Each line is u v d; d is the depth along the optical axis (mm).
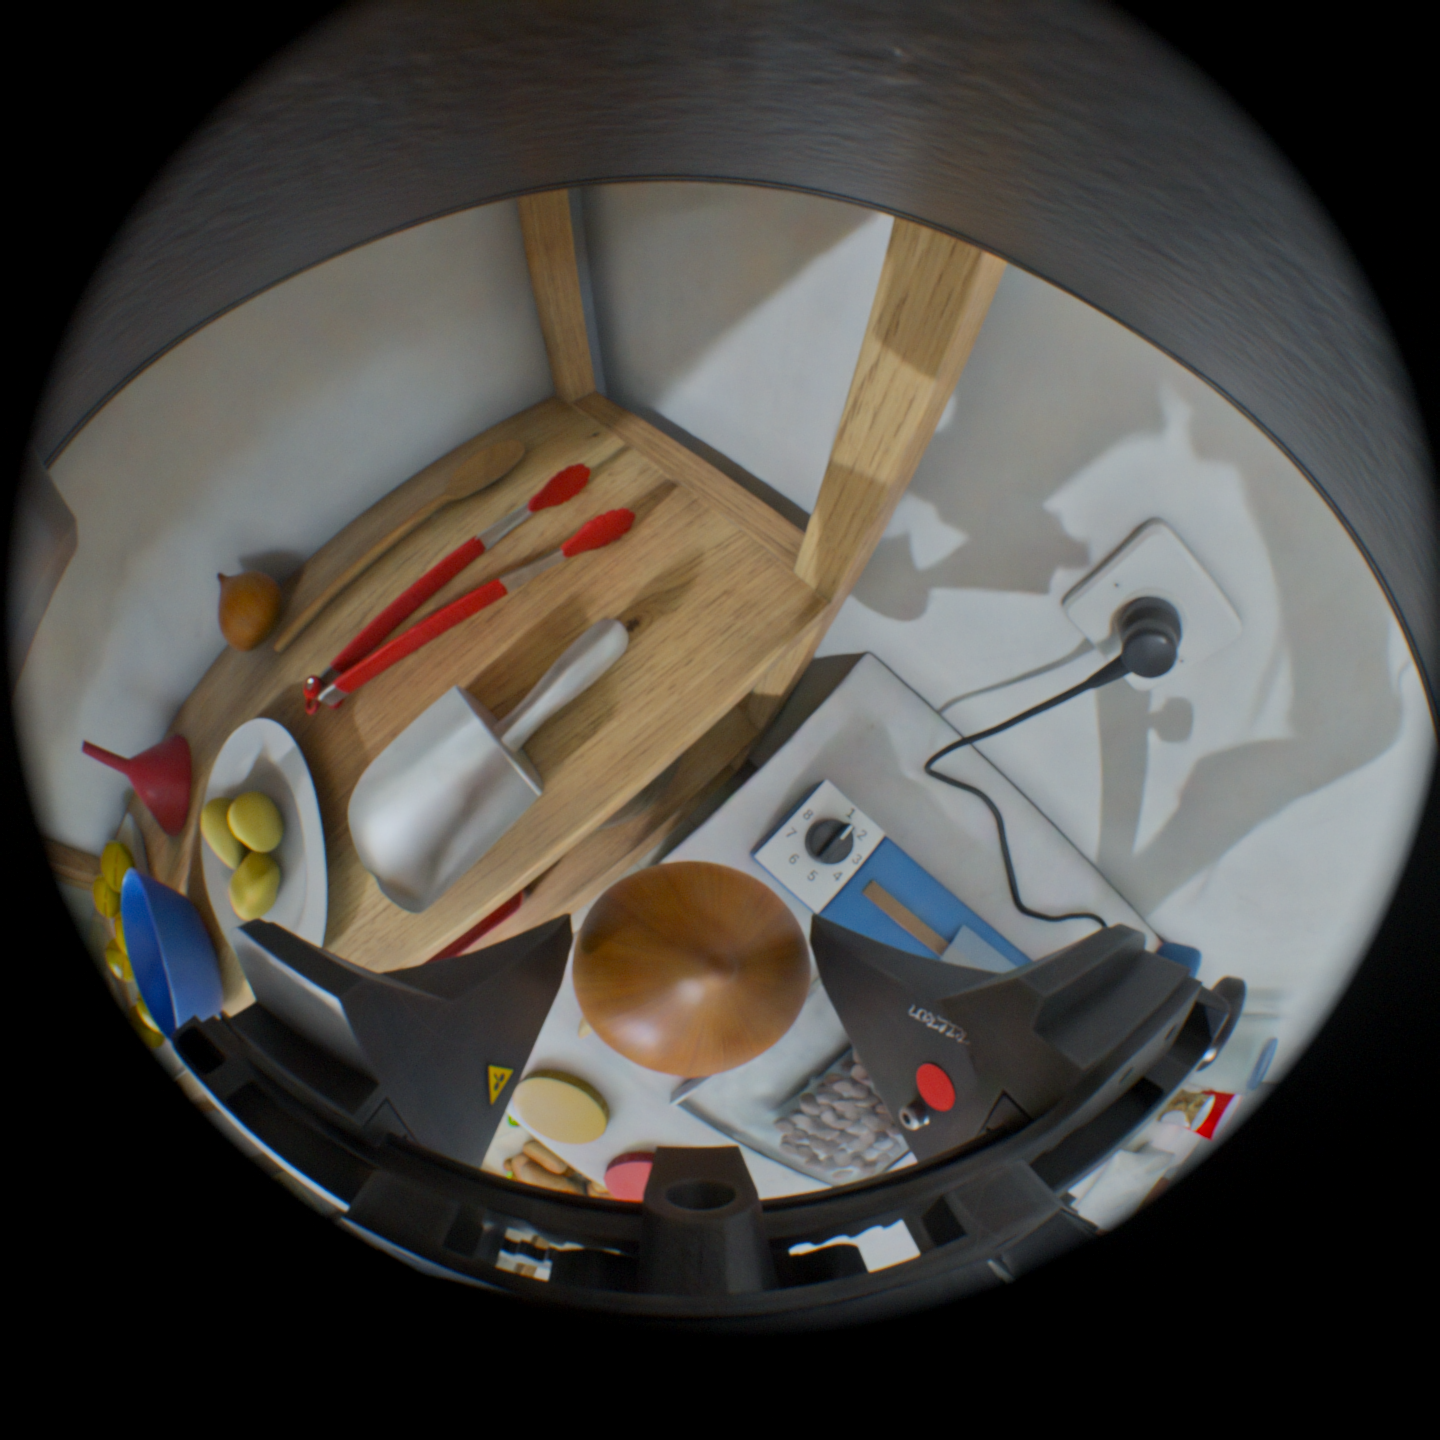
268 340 116
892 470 158
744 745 562
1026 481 162
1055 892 237
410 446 286
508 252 223
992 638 239
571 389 352
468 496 281
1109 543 140
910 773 302
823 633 324
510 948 59
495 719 190
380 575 245
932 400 126
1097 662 177
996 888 246
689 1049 57
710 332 255
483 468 298
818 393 229
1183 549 101
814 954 84
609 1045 62
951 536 222
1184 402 75
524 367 325
